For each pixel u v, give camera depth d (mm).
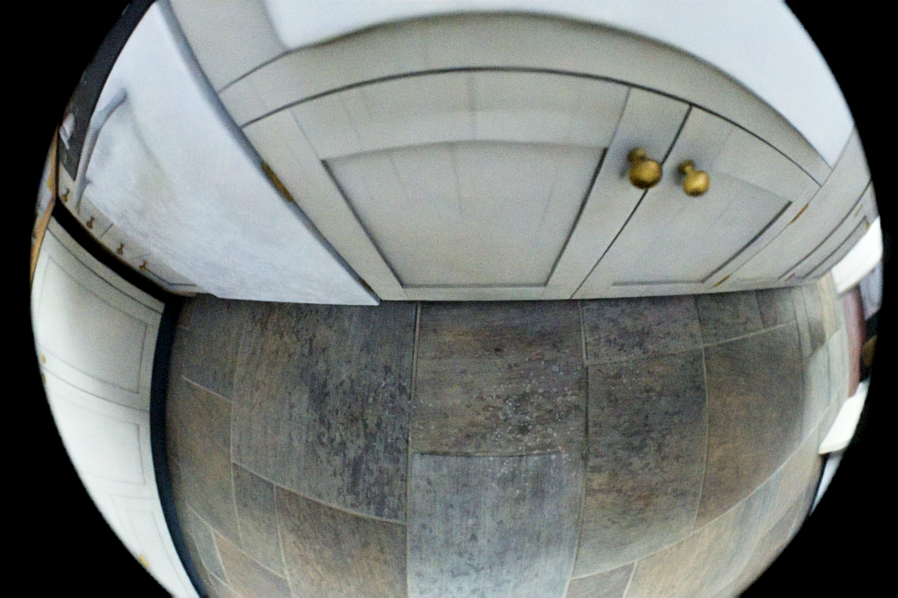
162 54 54
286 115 168
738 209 225
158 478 345
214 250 352
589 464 473
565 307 647
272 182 236
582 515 416
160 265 468
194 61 87
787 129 80
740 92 90
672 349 558
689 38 64
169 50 56
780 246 266
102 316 299
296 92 150
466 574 366
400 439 547
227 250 353
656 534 326
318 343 665
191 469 464
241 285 506
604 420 515
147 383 482
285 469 510
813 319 410
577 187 254
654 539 319
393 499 479
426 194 279
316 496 478
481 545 409
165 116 110
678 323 583
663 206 248
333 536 422
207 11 53
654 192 231
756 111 94
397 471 512
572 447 501
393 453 532
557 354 600
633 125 166
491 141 213
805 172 100
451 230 340
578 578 314
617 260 372
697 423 451
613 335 600
